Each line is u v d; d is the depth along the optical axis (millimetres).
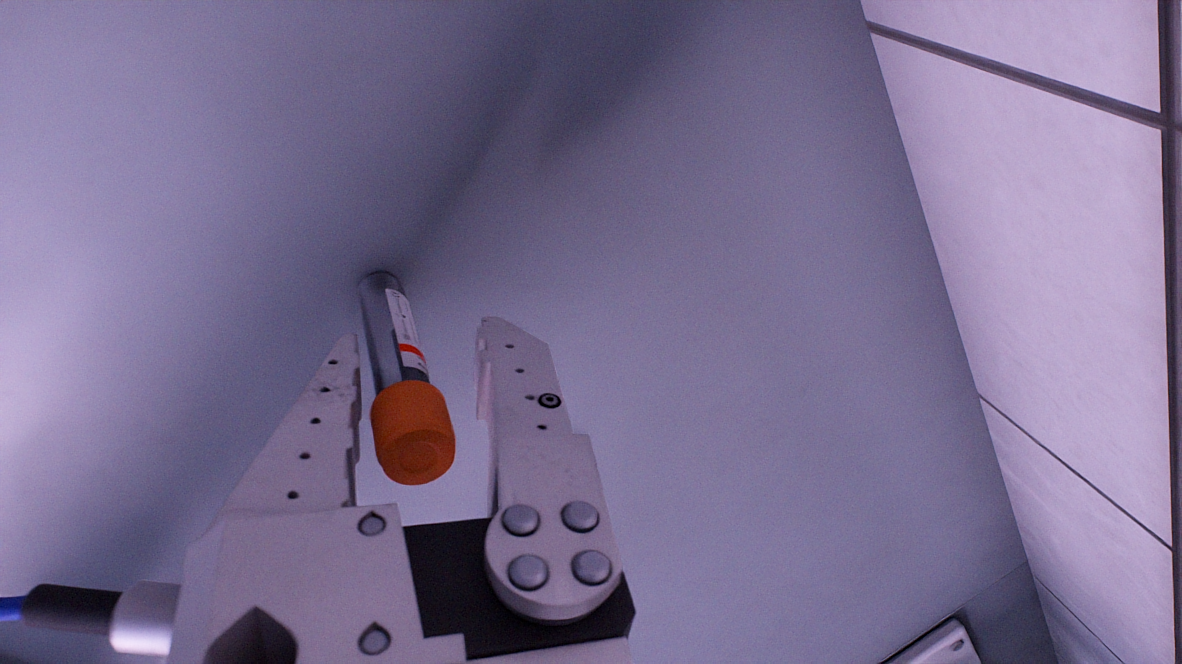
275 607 109
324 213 206
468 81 201
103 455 222
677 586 355
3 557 228
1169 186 165
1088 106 171
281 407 234
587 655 115
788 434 324
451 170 212
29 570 234
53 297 194
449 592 119
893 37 224
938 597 452
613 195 234
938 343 326
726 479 326
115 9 167
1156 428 234
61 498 225
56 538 231
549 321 251
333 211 207
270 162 195
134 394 215
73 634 252
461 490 277
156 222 193
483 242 227
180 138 185
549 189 225
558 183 225
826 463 344
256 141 191
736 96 230
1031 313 258
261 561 114
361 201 208
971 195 243
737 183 247
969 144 225
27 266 188
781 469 335
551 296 246
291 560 115
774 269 272
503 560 116
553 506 126
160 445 226
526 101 209
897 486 374
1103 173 181
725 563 359
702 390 292
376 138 200
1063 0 158
